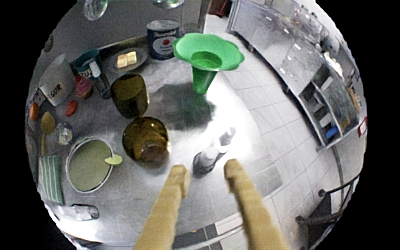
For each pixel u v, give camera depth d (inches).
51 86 9.05
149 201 9.39
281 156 50.09
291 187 43.95
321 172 47.70
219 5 106.39
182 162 11.21
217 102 14.45
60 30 7.14
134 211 8.79
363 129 22.34
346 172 39.97
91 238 6.27
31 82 7.17
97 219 7.63
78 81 10.89
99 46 14.98
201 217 9.25
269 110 60.45
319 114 56.27
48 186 6.84
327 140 48.83
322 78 51.79
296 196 42.06
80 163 6.85
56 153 9.29
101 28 12.63
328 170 48.40
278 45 58.61
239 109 14.38
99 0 4.90
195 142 12.15
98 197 8.66
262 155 12.22
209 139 12.43
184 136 12.29
